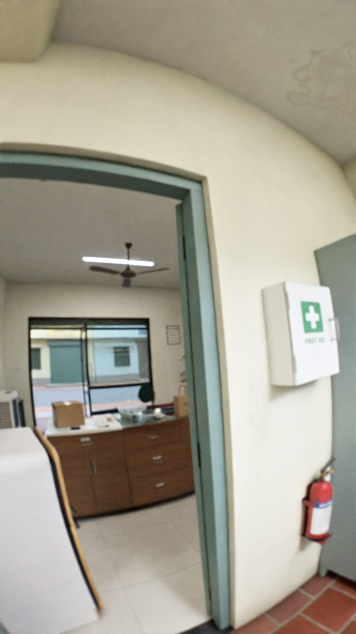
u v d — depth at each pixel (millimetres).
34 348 12607
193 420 880
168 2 555
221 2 559
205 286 856
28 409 3948
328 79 964
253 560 711
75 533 761
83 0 458
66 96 658
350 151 1603
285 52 833
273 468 826
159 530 1570
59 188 1948
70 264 3805
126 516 1761
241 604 635
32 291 4358
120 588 897
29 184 1780
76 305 4767
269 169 1138
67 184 1919
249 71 1001
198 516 823
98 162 734
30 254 3187
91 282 4872
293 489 864
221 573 675
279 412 879
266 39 765
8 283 4126
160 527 1613
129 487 1861
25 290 4288
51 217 2392
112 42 750
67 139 647
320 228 1270
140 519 1726
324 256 1109
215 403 799
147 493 1921
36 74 598
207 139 958
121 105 771
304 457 918
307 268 1116
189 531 1551
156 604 789
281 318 837
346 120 1277
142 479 1932
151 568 1113
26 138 576
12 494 644
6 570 484
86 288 4920
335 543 848
